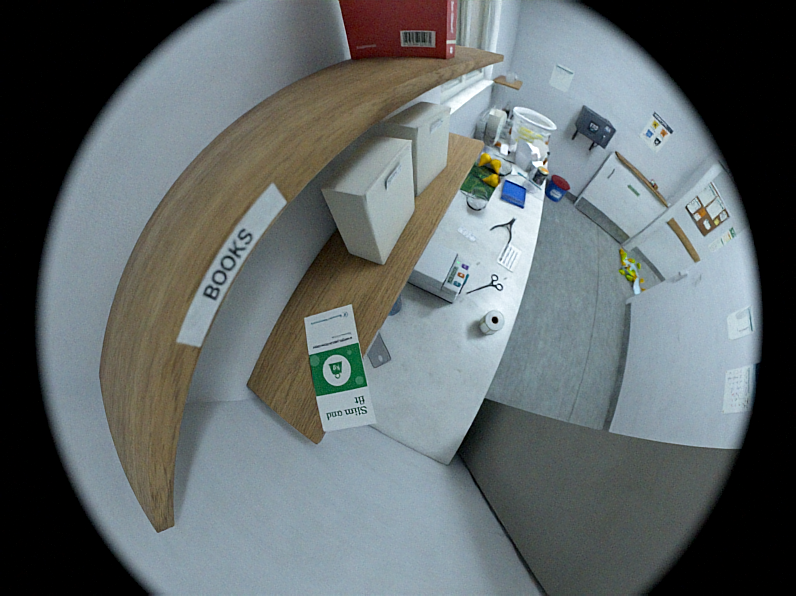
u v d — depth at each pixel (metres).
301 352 0.356
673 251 1.069
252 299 0.295
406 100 0.104
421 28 0.082
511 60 0.782
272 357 0.358
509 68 0.876
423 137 0.289
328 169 0.301
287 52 0.088
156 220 0.082
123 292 0.070
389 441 0.623
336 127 0.077
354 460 0.400
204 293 0.062
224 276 0.069
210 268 0.061
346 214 0.270
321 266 0.395
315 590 0.081
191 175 0.089
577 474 0.218
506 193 0.859
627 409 1.076
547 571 0.117
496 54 0.173
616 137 0.795
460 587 0.126
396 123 0.266
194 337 0.063
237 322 0.281
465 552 0.206
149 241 0.076
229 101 0.092
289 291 0.378
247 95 0.103
